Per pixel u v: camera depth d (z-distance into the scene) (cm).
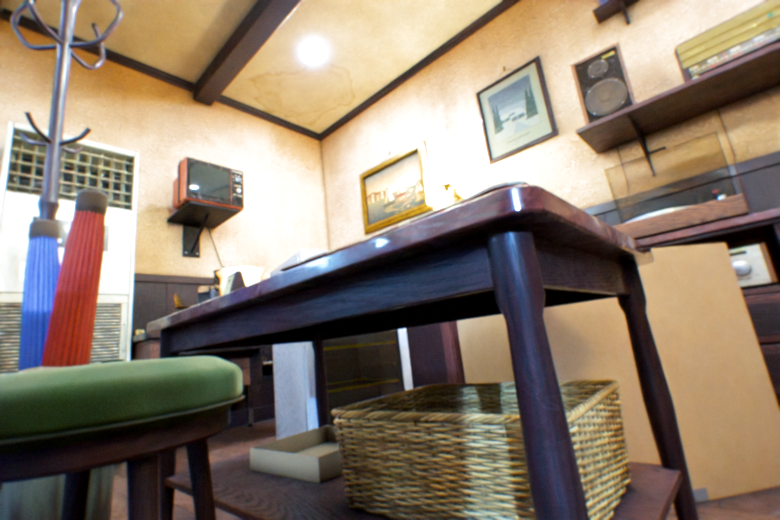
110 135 258.5
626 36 210.6
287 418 166.1
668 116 182.5
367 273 53.5
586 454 47.9
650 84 200.7
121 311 211.2
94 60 262.3
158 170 275.6
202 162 254.9
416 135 309.5
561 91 232.3
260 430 247.3
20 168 207.0
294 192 359.6
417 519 56.4
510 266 37.7
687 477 66.1
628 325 73.8
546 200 36.5
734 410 97.1
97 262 75.7
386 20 268.4
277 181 348.6
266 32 251.6
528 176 241.6
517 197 35.4
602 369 94.6
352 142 364.3
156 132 280.9
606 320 98.0
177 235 274.4
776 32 148.7
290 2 232.2
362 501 63.2
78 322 71.9
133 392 37.6
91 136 250.2
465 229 38.7
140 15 244.5
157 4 238.4
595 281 57.1
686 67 168.1
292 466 85.9
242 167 325.9
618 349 96.5
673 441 67.2
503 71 260.8
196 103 309.3
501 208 35.9
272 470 90.2
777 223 131.7
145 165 270.0
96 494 70.6
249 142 336.9
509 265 37.7
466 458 51.7
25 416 33.9
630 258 67.5
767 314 129.7
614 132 192.2
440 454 54.1
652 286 102.3
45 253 86.6
